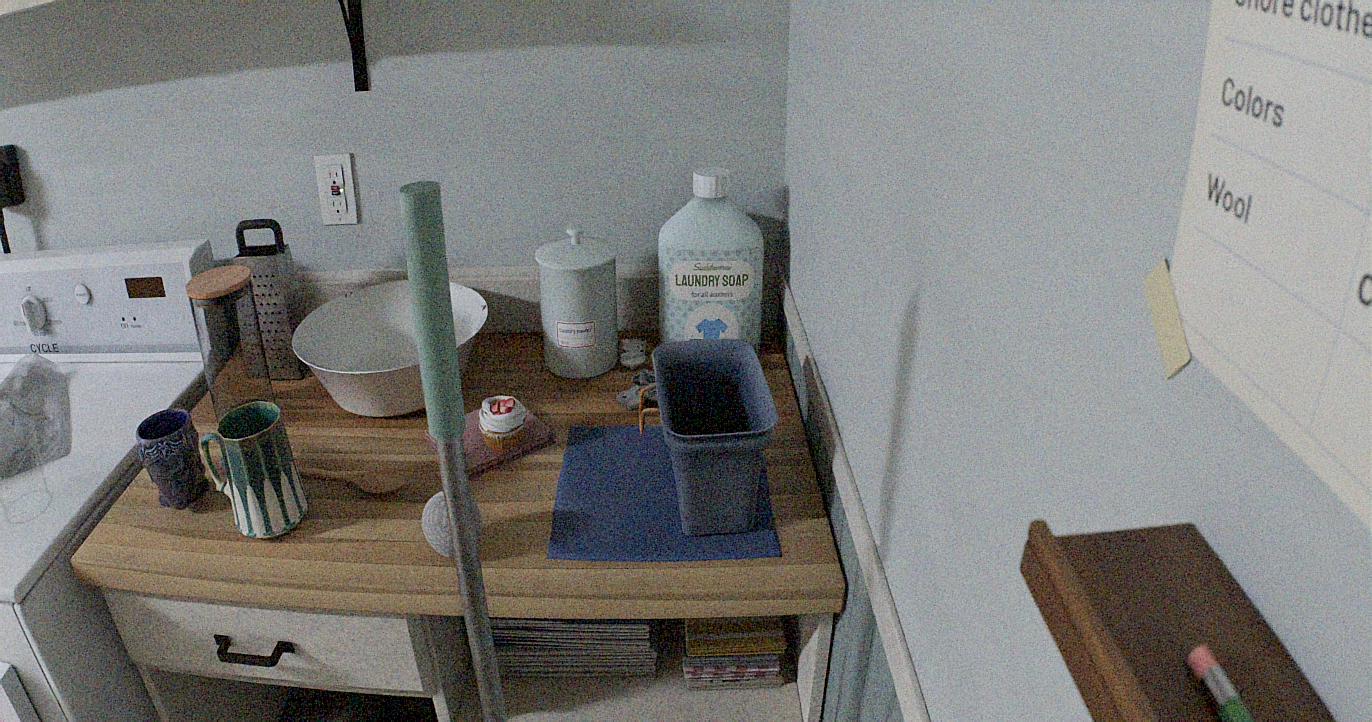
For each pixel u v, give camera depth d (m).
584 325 1.231
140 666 0.960
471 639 0.633
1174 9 0.271
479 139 1.299
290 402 1.196
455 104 1.275
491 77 1.261
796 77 1.191
